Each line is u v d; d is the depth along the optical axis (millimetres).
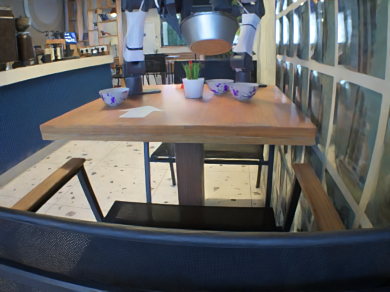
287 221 681
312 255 112
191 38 591
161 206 782
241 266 122
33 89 2096
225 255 116
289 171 912
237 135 587
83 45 5875
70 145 2606
